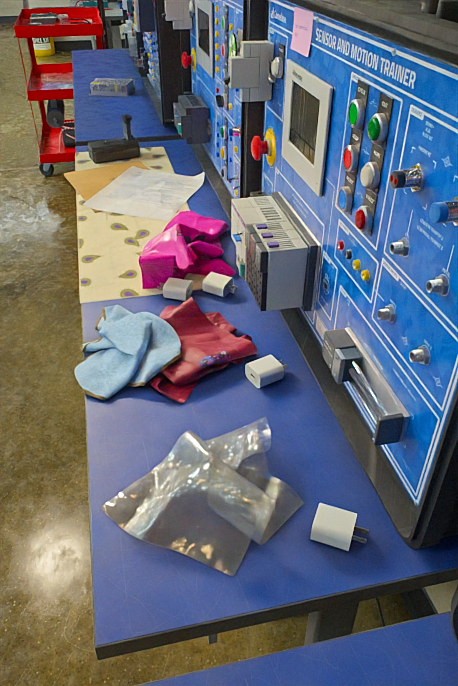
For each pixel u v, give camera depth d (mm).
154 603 583
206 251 1112
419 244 553
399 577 608
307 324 924
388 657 542
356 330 728
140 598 587
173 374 846
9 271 2637
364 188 654
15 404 1921
